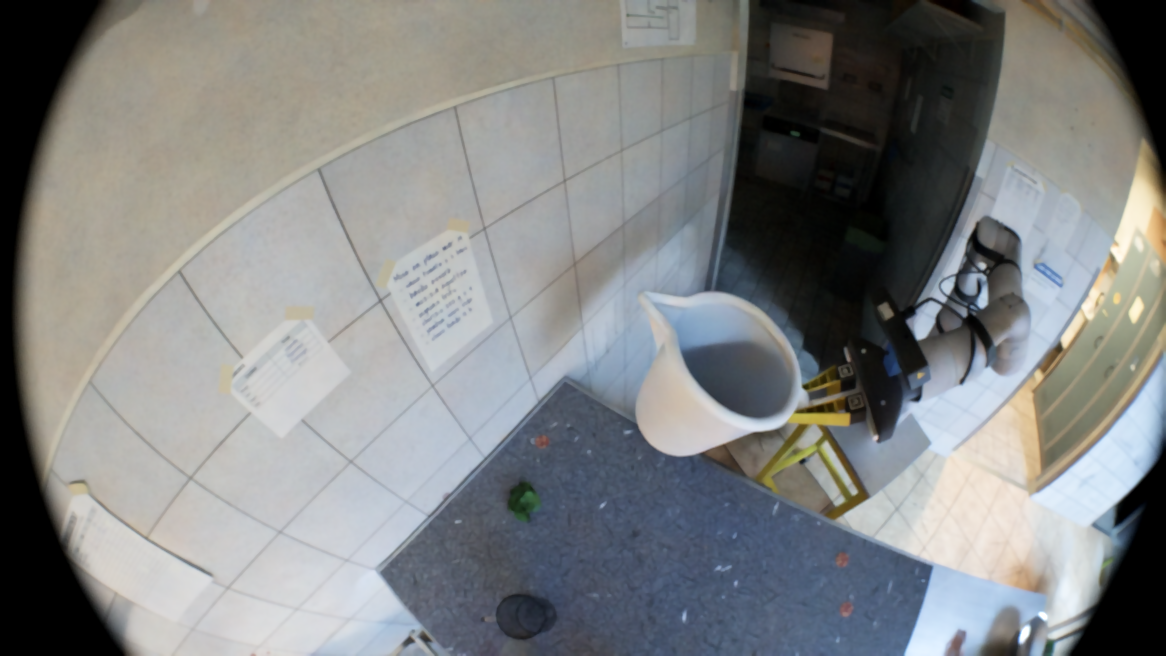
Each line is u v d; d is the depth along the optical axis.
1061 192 0.405
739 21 0.970
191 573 0.176
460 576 0.568
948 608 0.319
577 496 0.702
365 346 0.436
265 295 0.291
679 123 0.945
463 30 0.360
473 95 0.419
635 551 0.606
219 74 0.152
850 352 0.389
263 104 0.212
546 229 0.671
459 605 0.521
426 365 0.546
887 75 2.430
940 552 0.939
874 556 0.493
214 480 0.248
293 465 0.367
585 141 0.657
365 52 0.278
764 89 3.505
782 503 0.637
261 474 0.319
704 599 0.517
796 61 2.575
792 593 0.489
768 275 2.579
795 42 2.452
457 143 0.440
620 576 0.570
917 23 0.949
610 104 0.668
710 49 0.931
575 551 0.613
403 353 0.498
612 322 1.075
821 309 2.275
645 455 0.762
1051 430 0.922
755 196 3.555
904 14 0.923
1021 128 0.459
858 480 0.763
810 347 2.042
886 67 2.379
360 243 0.381
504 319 0.671
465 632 0.479
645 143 0.838
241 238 0.246
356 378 0.437
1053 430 0.897
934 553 0.952
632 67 0.670
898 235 1.764
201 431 0.233
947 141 1.032
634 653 0.451
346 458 0.453
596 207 0.778
